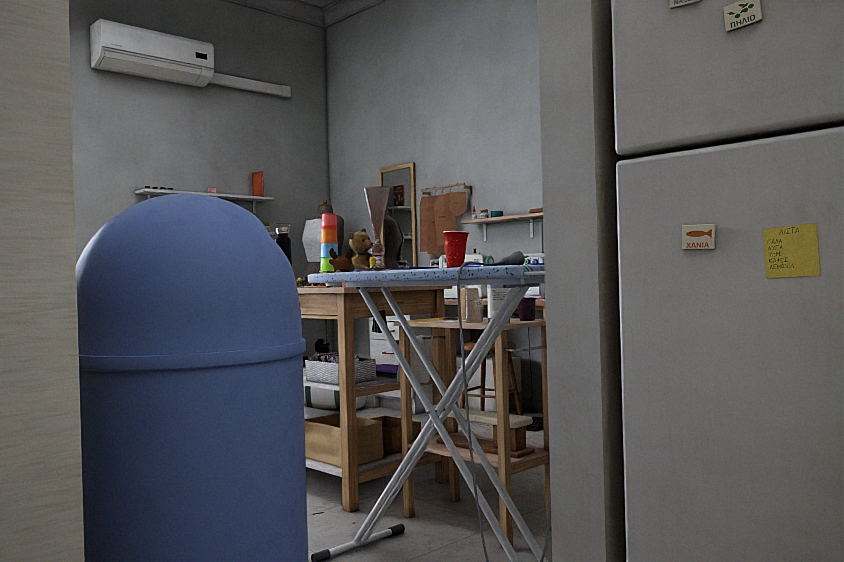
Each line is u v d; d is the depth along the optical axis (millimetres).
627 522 1276
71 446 680
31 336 658
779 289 1082
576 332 1349
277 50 5848
